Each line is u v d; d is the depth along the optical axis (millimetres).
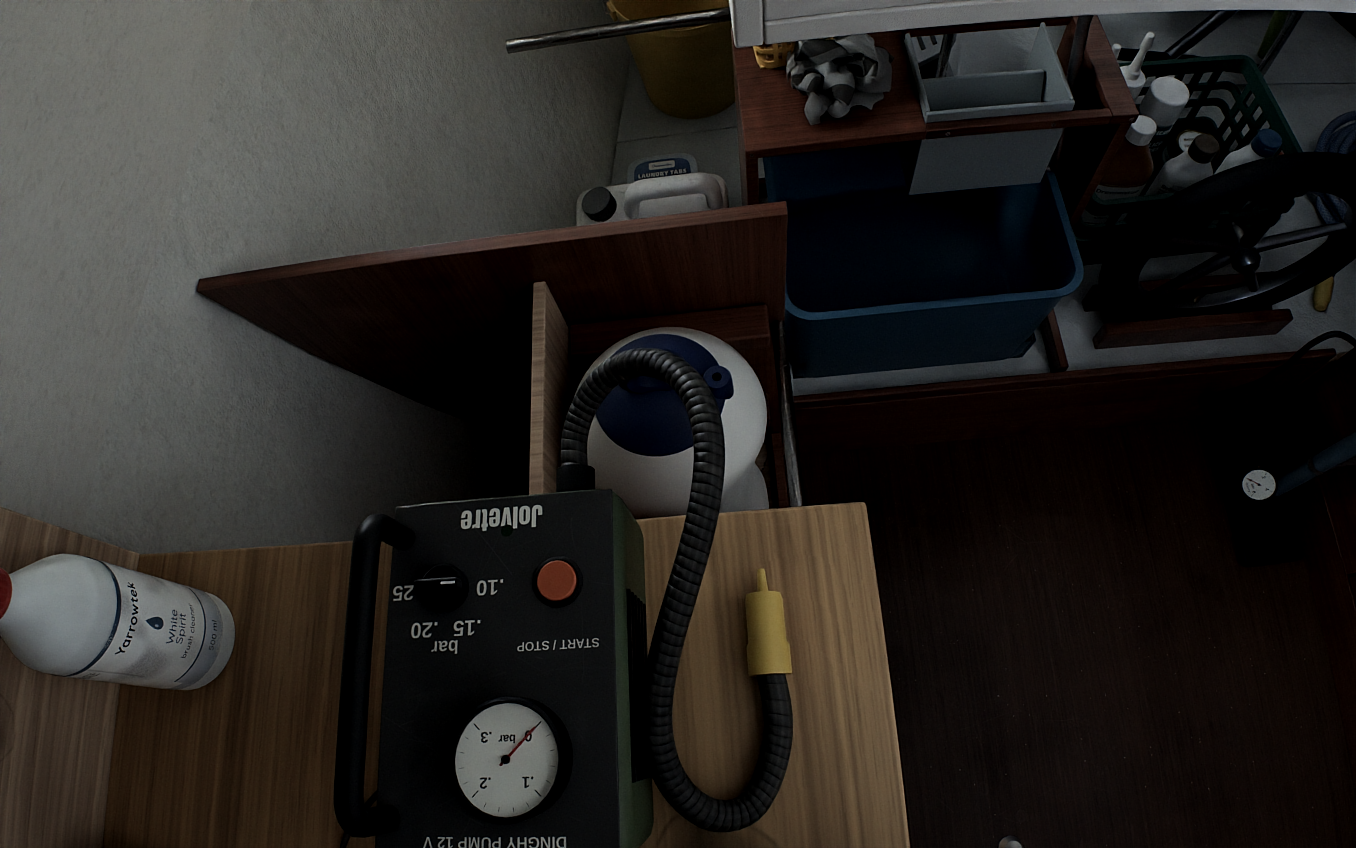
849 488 1417
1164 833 1142
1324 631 1202
